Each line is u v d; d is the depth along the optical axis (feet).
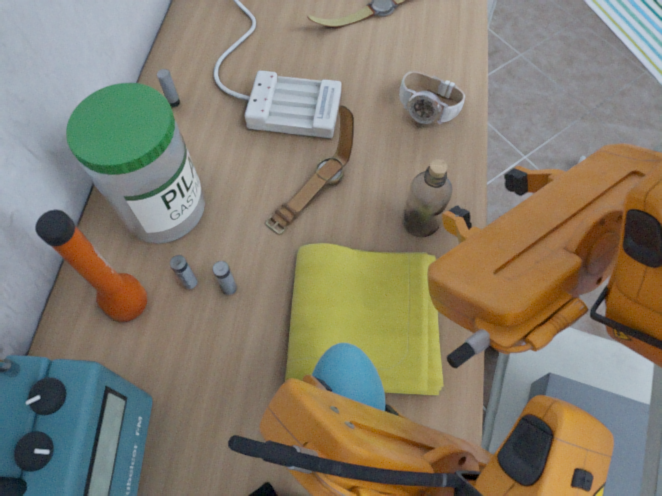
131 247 1.754
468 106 2.027
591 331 4.502
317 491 0.835
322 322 1.542
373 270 1.687
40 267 1.623
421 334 1.580
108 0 1.794
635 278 0.902
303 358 1.497
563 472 0.791
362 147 1.937
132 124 1.407
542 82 5.783
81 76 1.703
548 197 1.223
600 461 0.866
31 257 1.570
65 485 1.038
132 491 1.366
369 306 1.623
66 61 1.607
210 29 2.217
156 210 1.572
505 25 6.190
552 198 1.216
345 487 0.795
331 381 1.230
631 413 3.179
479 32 2.211
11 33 1.341
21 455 1.008
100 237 1.771
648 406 3.196
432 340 1.581
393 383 1.513
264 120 1.917
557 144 5.399
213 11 2.268
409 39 2.189
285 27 2.220
